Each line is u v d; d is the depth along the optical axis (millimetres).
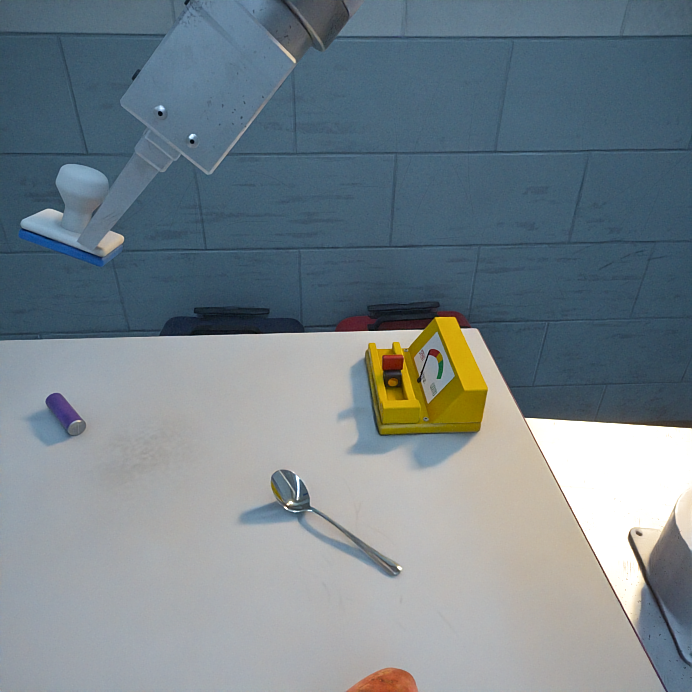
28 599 433
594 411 1716
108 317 1430
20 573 452
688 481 601
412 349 696
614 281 1469
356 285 1425
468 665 394
